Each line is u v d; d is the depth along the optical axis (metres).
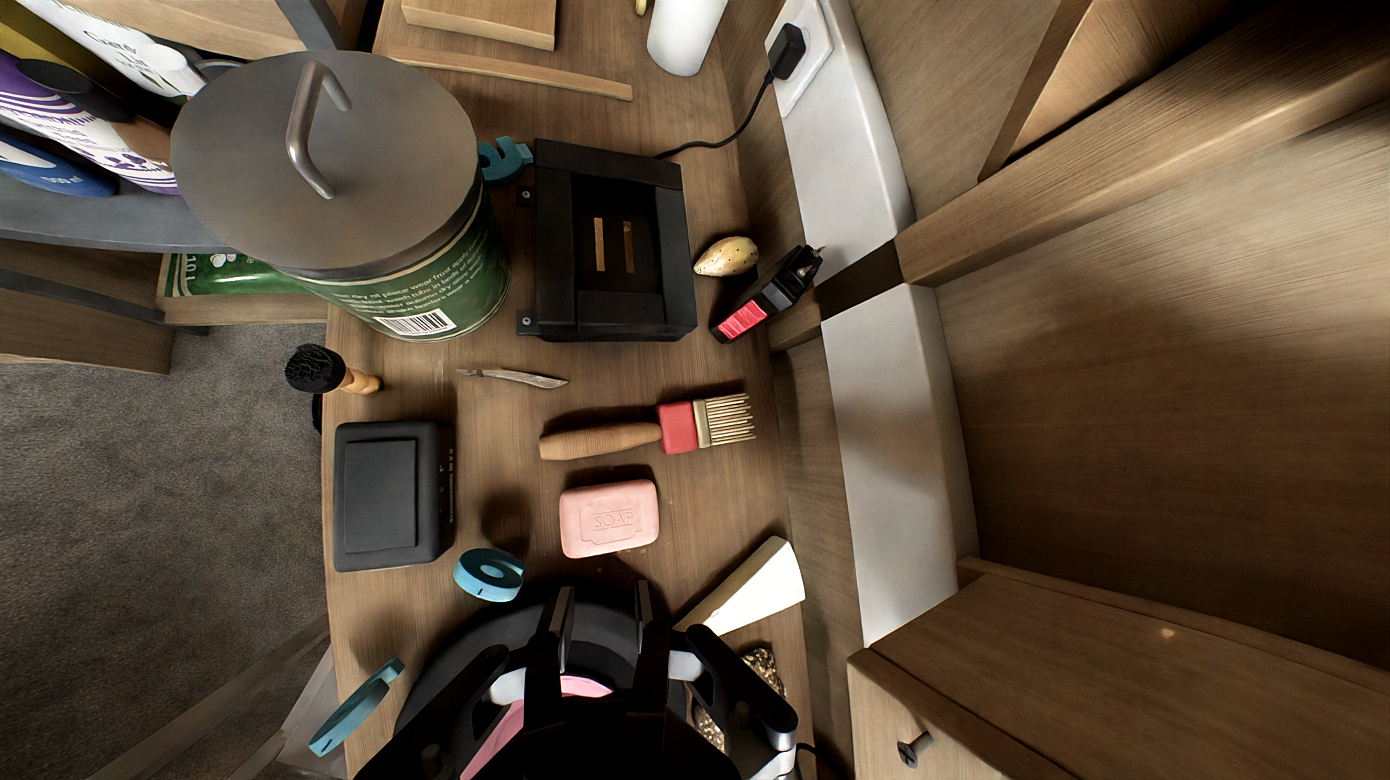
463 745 0.091
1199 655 0.092
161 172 0.411
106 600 0.623
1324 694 0.078
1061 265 0.178
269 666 0.437
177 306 0.675
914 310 0.238
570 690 0.235
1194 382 0.130
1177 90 0.108
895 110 0.269
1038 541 0.195
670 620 0.316
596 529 0.279
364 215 0.151
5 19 0.367
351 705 0.182
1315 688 0.080
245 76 0.134
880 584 0.274
